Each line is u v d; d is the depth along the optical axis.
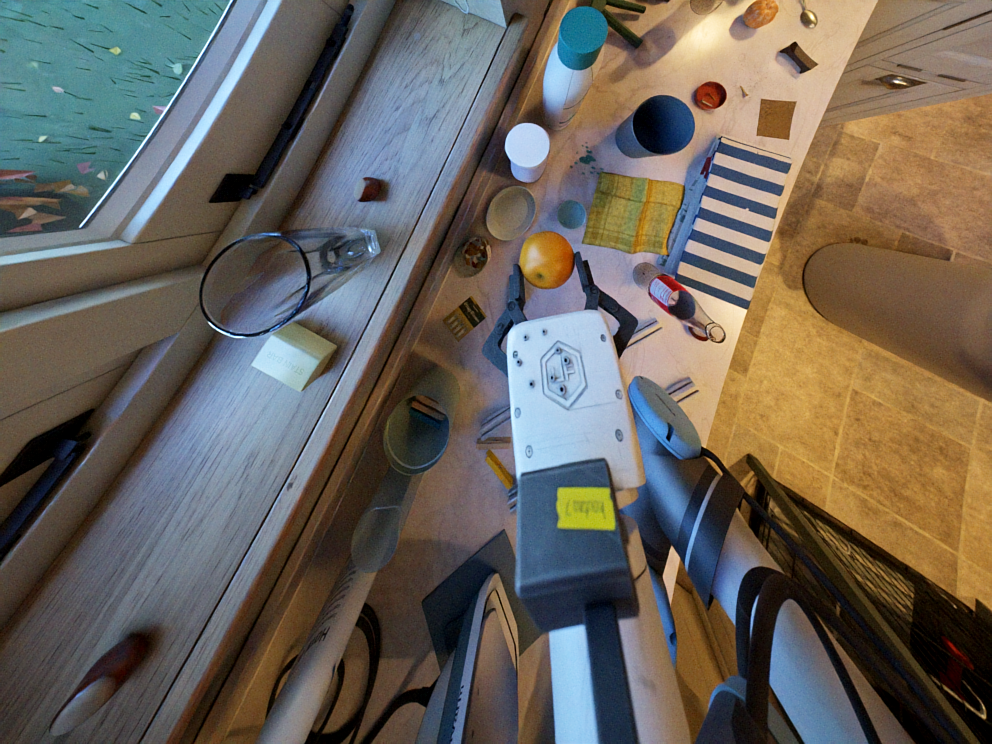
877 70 0.903
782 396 1.355
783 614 0.242
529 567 0.093
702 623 1.237
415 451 0.476
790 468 1.332
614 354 0.204
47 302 0.226
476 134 0.339
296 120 0.303
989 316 0.928
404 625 0.502
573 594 0.093
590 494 0.102
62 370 0.237
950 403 1.344
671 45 0.574
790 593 0.210
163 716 0.301
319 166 0.340
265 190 0.303
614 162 0.556
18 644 0.310
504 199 0.552
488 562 0.500
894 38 0.797
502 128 0.493
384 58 0.350
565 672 0.134
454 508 0.511
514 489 0.504
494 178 0.560
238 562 0.307
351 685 0.499
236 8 0.256
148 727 0.304
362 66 0.348
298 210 0.336
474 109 0.341
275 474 0.312
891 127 1.449
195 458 0.316
